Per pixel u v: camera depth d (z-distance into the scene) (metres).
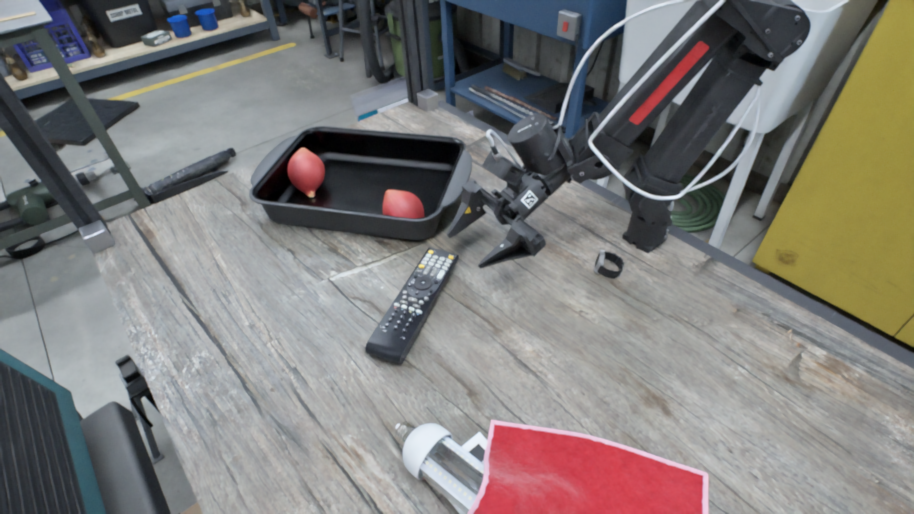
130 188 2.008
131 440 0.824
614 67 2.303
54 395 0.747
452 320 0.743
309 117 2.709
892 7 1.138
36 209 2.071
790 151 1.732
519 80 2.480
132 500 0.747
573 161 0.732
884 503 0.536
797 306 0.733
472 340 0.715
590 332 0.716
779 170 1.791
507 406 0.638
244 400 0.661
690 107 0.673
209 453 0.610
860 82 1.249
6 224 2.030
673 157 0.707
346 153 1.068
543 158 0.716
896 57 1.173
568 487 0.550
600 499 0.549
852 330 0.701
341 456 0.600
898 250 1.360
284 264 0.846
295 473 0.588
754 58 0.629
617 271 0.776
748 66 0.612
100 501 0.675
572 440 0.599
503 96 2.348
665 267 0.801
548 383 0.659
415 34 1.131
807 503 0.539
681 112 0.692
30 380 0.709
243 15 3.445
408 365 0.689
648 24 1.510
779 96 1.336
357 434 0.619
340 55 3.211
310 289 0.802
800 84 1.357
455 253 0.847
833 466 0.566
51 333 1.689
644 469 0.570
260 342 0.729
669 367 0.668
